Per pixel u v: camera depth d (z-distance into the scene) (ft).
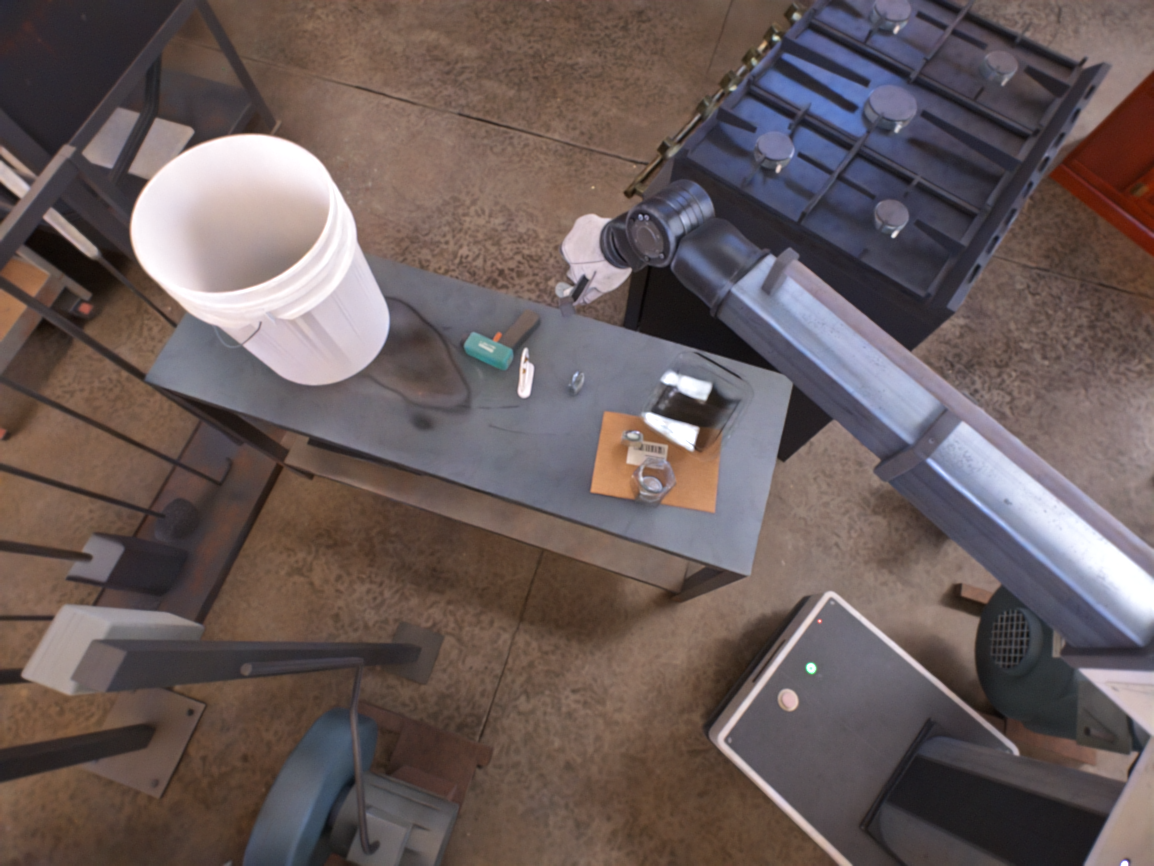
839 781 4.653
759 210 3.833
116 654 1.937
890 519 6.208
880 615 5.881
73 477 6.199
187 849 5.122
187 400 4.217
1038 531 1.610
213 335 4.083
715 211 4.092
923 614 5.892
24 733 5.397
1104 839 2.017
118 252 6.557
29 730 5.406
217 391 3.945
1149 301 7.165
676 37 8.513
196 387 3.952
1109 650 1.609
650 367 4.062
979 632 5.497
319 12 8.550
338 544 6.017
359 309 3.603
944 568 6.047
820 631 5.027
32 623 5.713
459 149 7.755
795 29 4.368
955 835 3.725
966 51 4.324
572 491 3.760
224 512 5.987
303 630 5.736
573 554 5.378
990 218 3.794
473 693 5.577
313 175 3.318
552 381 4.014
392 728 5.348
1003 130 4.076
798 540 6.116
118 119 7.104
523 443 3.862
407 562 5.970
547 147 7.793
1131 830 1.958
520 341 4.019
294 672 3.177
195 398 3.981
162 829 5.168
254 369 4.003
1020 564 1.670
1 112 4.865
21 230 3.197
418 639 5.709
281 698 5.532
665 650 5.735
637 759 5.417
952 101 4.157
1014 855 3.273
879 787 4.644
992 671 5.174
